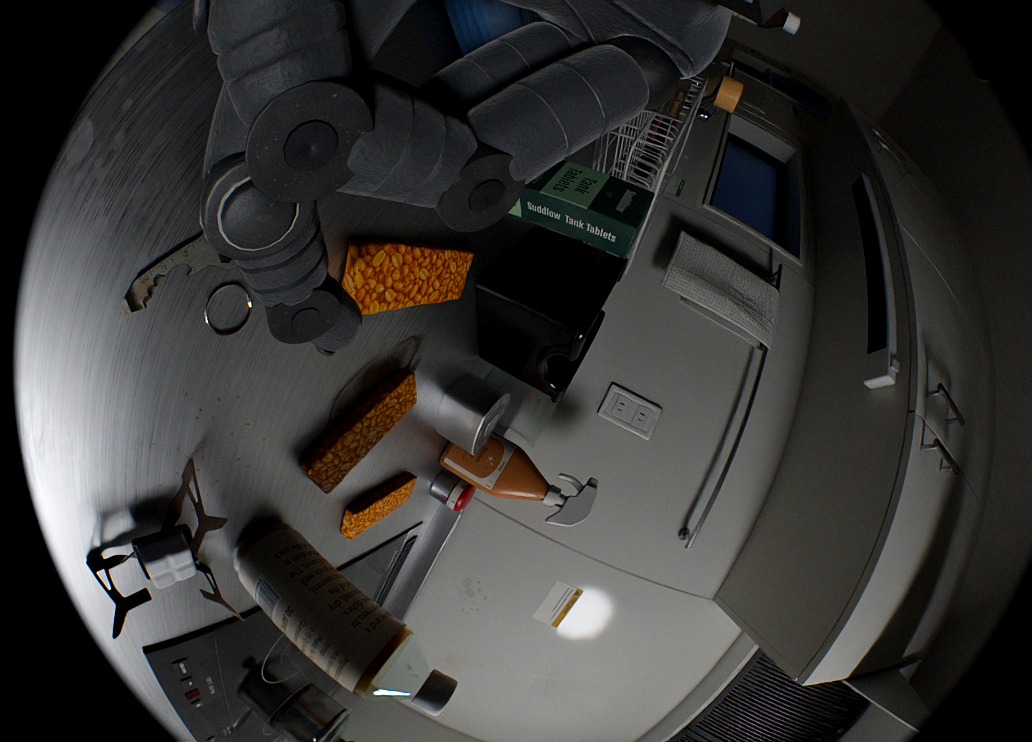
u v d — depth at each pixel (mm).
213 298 71
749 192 876
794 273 644
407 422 288
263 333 103
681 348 612
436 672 111
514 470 427
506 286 285
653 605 479
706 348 609
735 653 389
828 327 531
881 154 365
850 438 350
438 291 213
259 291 54
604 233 232
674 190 719
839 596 198
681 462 555
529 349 323
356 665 84
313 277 63
